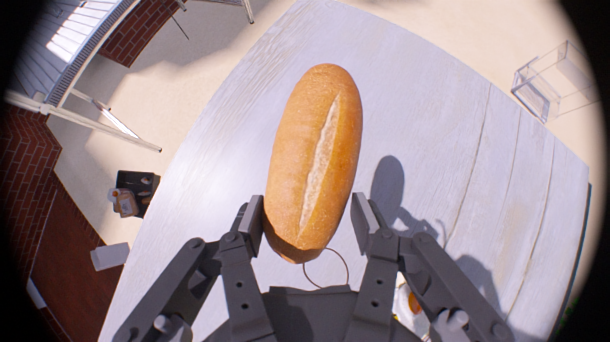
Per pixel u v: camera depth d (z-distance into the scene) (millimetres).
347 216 339
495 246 304
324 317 53
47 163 1252
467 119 359
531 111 1152
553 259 279
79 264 1245
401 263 82
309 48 408
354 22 419
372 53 398
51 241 1306
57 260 1264
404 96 375
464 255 308
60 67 466
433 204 332
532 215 306
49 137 1321
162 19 1495
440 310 57
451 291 53
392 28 412
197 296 74
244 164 366
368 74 388
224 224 347
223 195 357
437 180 340
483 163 339
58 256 1269
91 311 1152
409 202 336
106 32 530
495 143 345
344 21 421
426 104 369
